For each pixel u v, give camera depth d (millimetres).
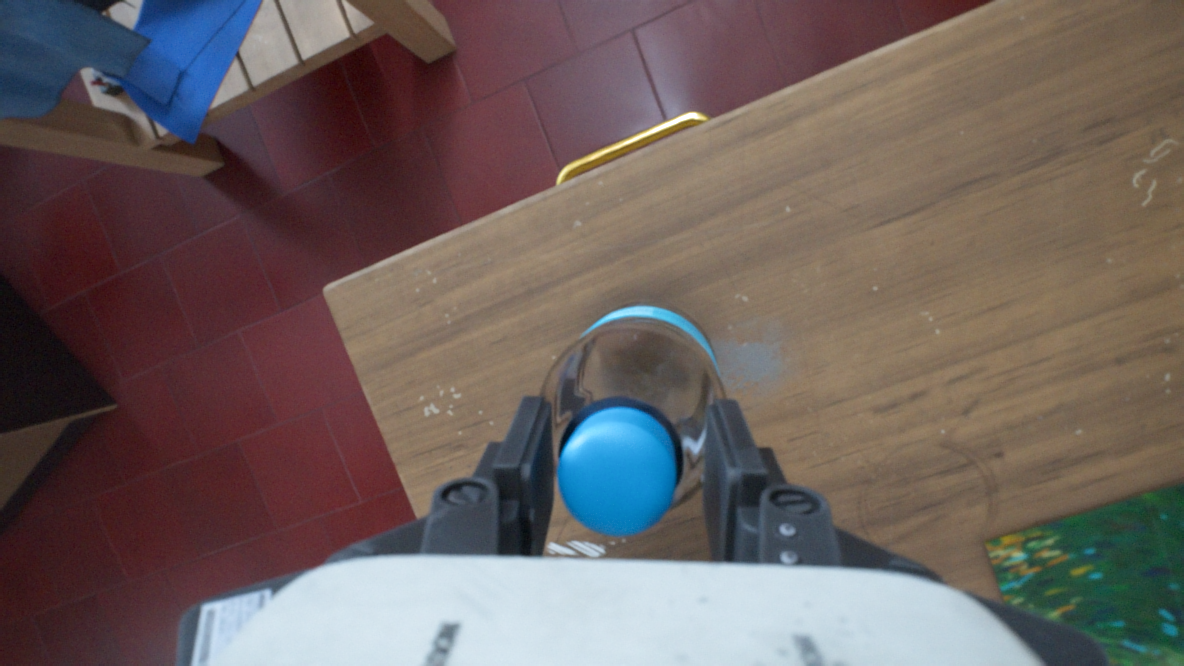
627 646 69
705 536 303
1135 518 271
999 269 269
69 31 513
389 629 73
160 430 1290
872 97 268
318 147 1162
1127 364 266
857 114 270
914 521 288
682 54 1050
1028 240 266
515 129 1106
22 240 1282
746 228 282
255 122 1174
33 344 1240
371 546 108
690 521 303
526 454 131
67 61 579
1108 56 253
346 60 1134
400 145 1140
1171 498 267
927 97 265
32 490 1340
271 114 1168
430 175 1139
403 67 1121
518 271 300
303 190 1177
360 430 1223
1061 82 256
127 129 986
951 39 260
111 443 1313
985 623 75
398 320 312
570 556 315
